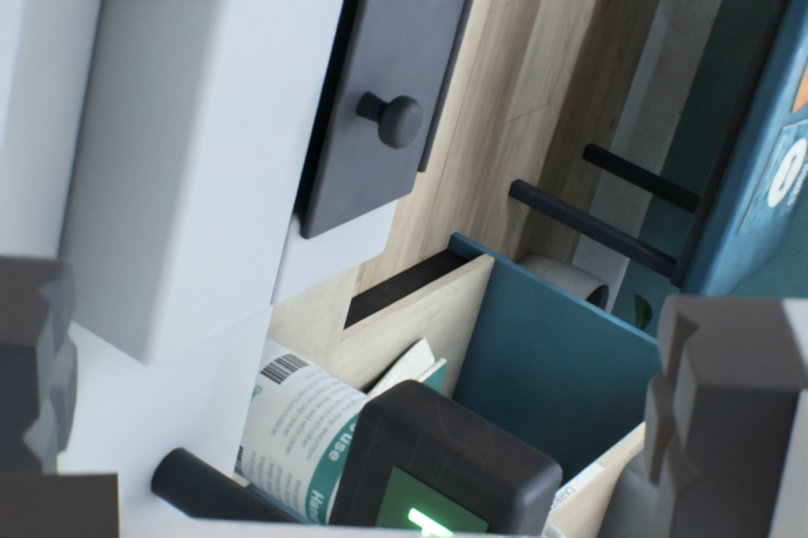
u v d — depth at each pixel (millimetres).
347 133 576
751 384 135
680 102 3510
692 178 3551
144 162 525
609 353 3024
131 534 100
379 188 615
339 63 634
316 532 102
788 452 137
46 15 492
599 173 3647
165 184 523
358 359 2803
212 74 502
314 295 1030
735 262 3135
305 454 938
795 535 138
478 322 3161
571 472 3144
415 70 596
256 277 581
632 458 2670
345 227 619
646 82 3539
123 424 637
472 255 3125
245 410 715
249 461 958
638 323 3340
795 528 138
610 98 3494
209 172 525
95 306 555
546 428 3146
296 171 570
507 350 3143
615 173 3477
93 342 594
